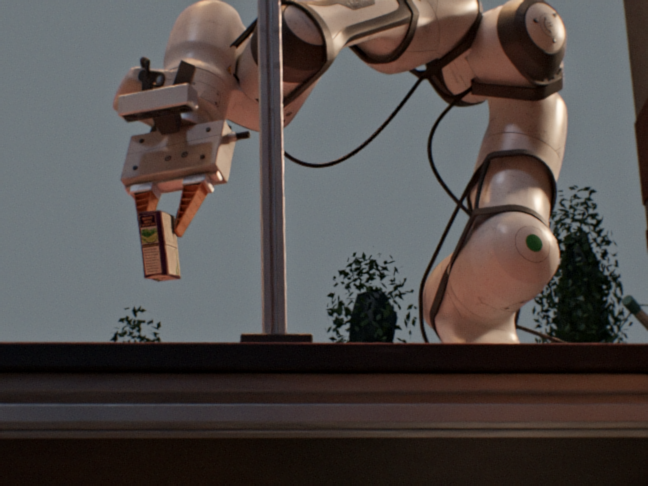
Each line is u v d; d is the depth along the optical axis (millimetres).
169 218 1991
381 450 1701
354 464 1744
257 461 1725
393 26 2220
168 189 2067
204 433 1481
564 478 1815
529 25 2342
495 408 1480
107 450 1676
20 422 1442
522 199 2304
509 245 2206
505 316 2303
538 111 2389
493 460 1745
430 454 1719
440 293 2314
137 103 2041
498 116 2402
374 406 1472
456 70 2427
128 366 1457
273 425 1466
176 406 1457
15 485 1781
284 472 1764
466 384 1486
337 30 2131
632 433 1516
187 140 2065
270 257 1538
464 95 2400
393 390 1479
